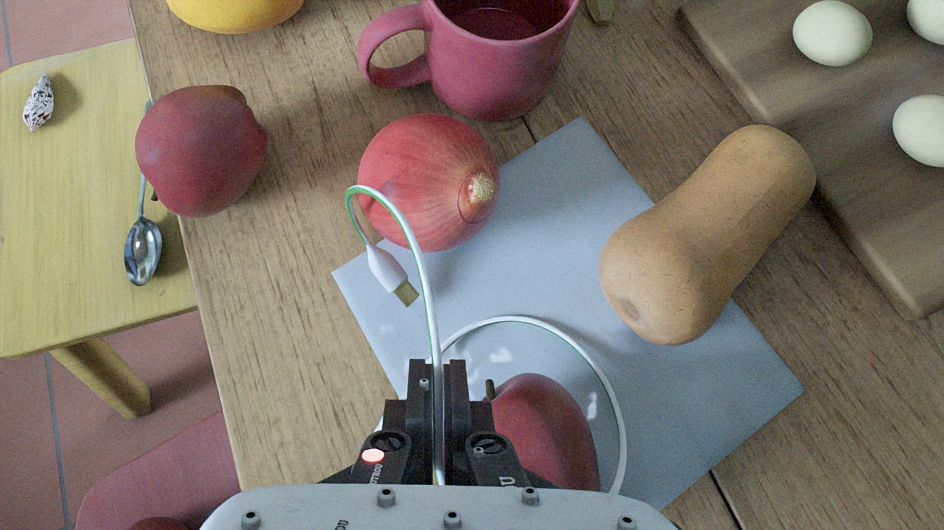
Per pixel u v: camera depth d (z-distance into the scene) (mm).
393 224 350
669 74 447
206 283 392
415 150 351
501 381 362
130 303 663
